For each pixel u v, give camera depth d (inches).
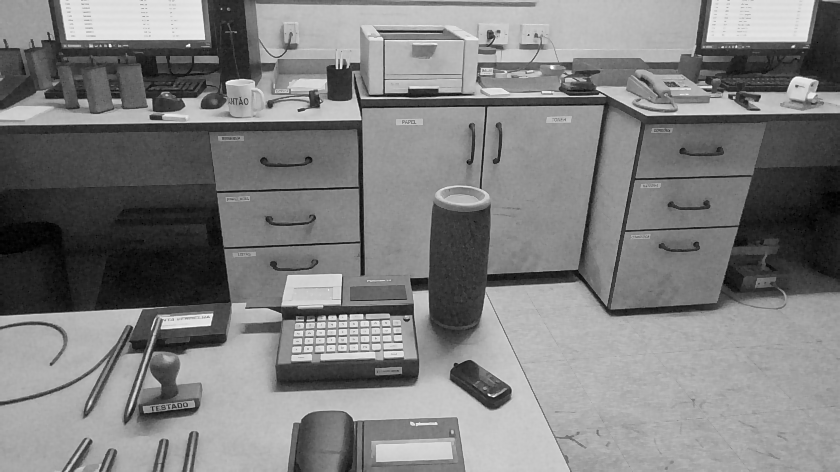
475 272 28.87
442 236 28.14
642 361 75.80
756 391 71.05
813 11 91.49
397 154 79.97
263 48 89.98
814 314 86.69
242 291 74.82
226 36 73.40
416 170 81.33
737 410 68.01
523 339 79.54
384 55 75.09
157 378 23.74
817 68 94.53
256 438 23.38
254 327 30.16
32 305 77.02
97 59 86.70
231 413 24.60
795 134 100.18
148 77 82.28
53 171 85.69
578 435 63.95
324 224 72.48
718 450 62.45
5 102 67.71
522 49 94.76
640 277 82.54
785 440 63.95
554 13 93.81
